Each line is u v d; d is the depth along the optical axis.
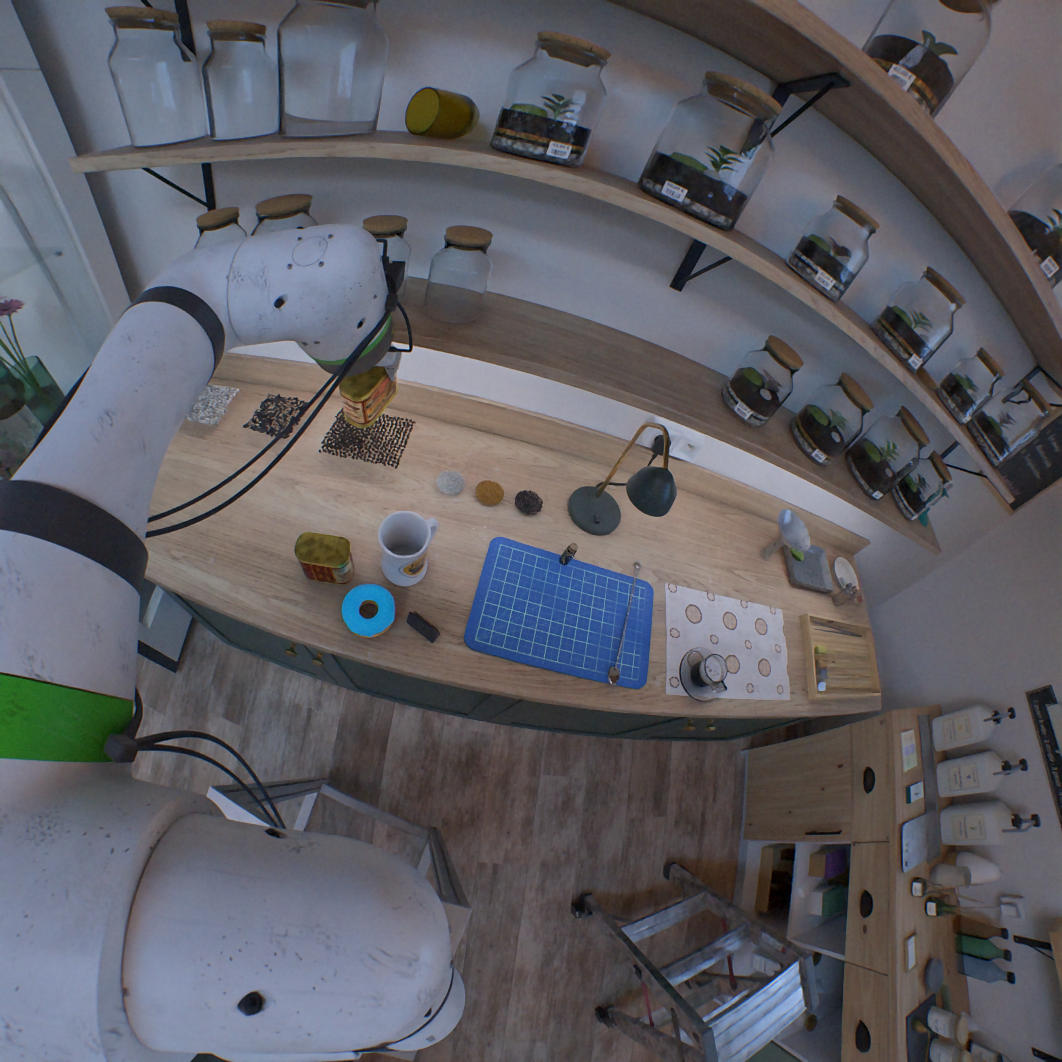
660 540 0.969
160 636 1.012
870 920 0.607
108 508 0.133
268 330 0.252
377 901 0.096
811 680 0.866
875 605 1.576
